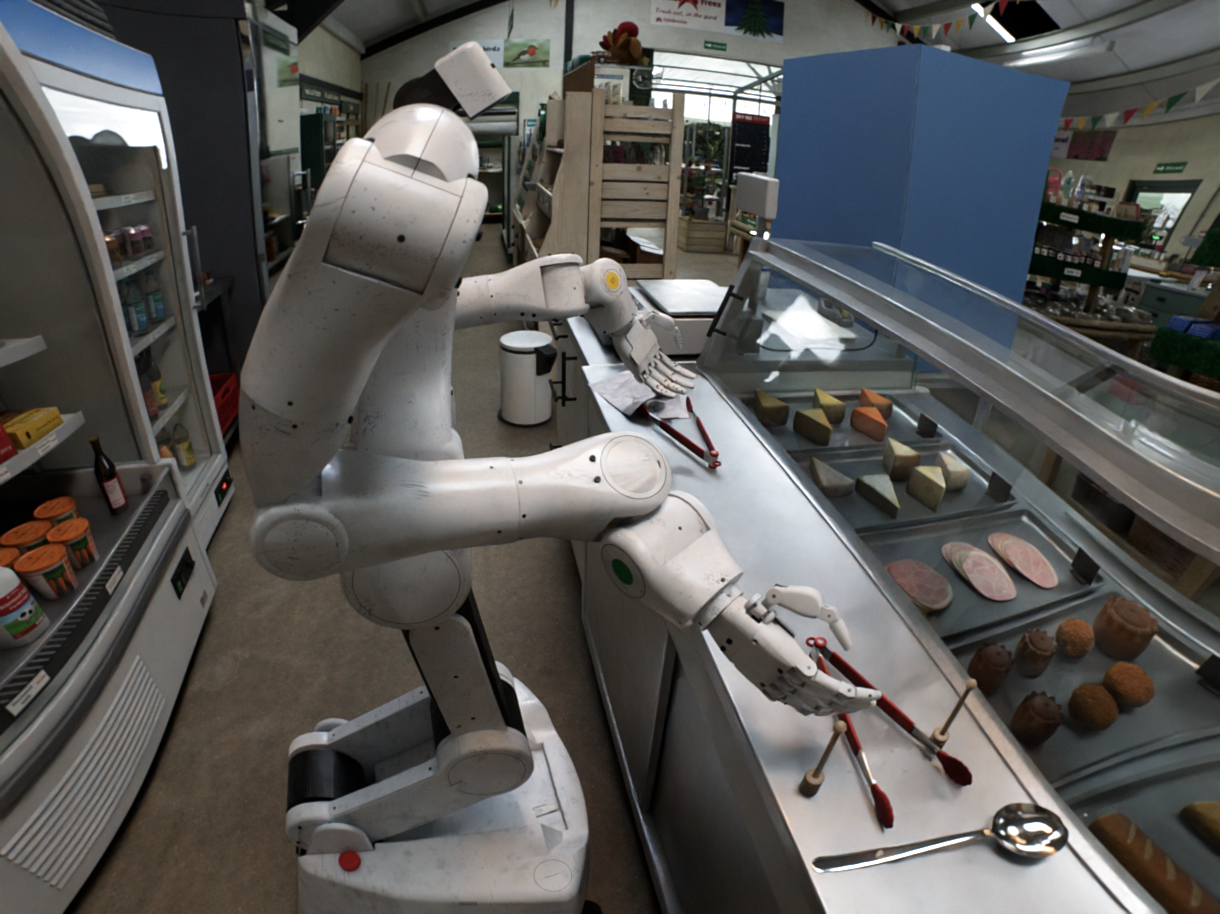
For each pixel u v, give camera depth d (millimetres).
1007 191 1715
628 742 1311
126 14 1963
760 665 546
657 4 8314
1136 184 8139
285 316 360
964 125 1577
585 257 3186
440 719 937
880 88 1662
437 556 680
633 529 580
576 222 3083
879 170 1774
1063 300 4491
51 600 1171
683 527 587
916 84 1498
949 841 457
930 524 1087
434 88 483
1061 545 1040
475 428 3154
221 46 2076
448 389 636
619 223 3164
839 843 486
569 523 569
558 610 2043
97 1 1936
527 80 8644
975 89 1520
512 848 951
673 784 1054
